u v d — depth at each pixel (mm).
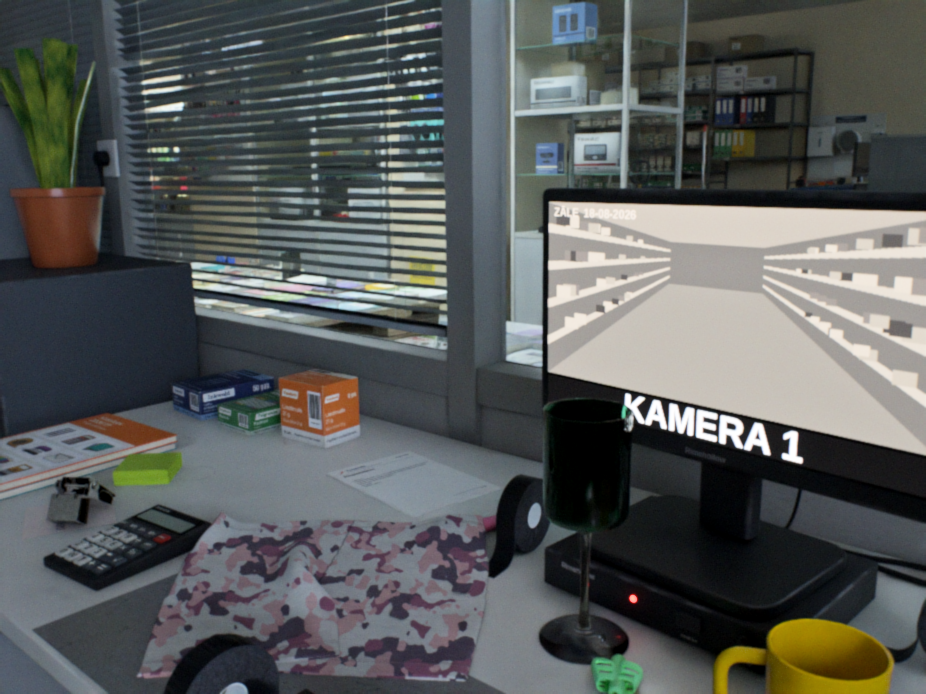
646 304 857
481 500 1127
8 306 1531
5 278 1570
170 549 962
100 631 815
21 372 1562
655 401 866
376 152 6476
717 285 795
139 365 1731
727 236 780
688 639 772
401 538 1002
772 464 781
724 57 10224
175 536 977
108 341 1677
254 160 1687
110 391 1692
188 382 1562
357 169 1495
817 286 724
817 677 567
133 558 934
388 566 933
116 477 1193
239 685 646
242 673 639
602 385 916
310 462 1282
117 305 1681
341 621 819
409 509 1095
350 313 1576
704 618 757
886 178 6362
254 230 6689
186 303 1792
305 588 850
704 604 763
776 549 841
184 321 1794
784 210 736
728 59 10603
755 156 10665
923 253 659
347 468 1249
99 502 1100
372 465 1260
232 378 1588
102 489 1112
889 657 588
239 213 1756
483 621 826
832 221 707
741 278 776
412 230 5530
